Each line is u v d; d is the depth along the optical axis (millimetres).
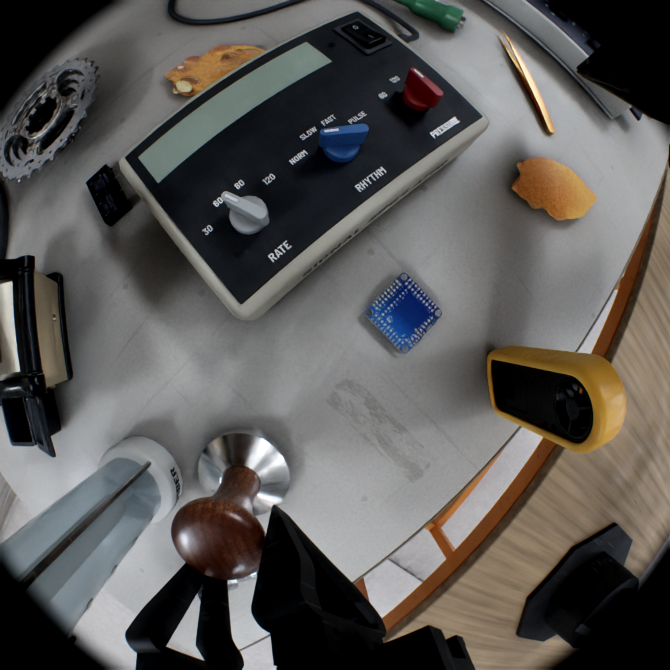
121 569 213
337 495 222
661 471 317
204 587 136
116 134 202
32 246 200
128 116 202
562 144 225
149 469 188
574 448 134
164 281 210
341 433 221
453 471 227
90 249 205
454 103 169
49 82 158
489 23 217
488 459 229
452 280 222
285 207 165
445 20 198
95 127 200
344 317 218
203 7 200
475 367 225
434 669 51
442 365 223
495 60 219
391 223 218
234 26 204
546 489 298
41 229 200
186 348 212
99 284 206
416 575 1177
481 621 303
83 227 204
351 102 165
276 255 166
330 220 167
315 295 217
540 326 228
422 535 1171
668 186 303
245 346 215
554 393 150
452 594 296
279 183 164
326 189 166
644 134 234
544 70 222
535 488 300
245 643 223
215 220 163
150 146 158
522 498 307
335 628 79
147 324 210
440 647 57
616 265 232
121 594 214
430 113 168
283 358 217
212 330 213
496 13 217
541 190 213
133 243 207
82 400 208
